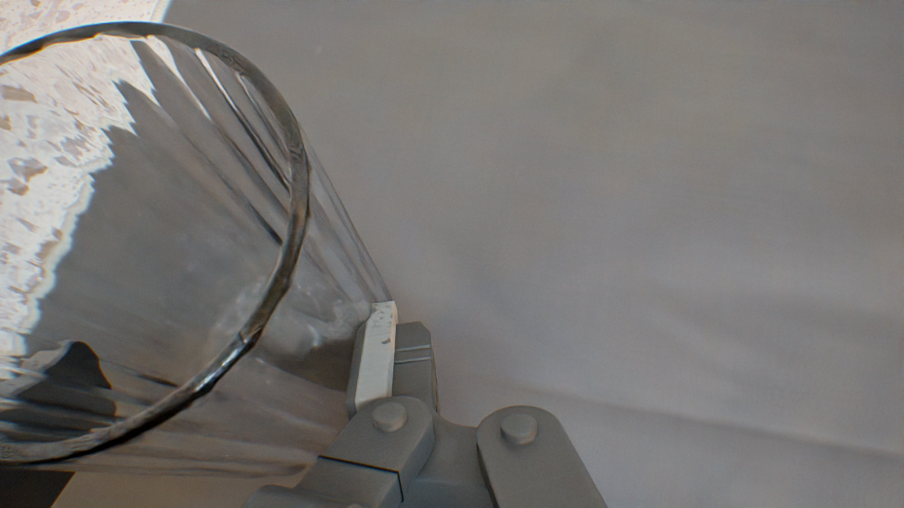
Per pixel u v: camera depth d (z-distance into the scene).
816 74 0.202
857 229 0.183
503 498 0.077
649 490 0.163
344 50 0.220
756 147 0.195
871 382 0.168
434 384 0.117
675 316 0.178
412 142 0.205
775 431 0.165
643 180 0.194
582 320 0.180
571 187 0.195
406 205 0.197
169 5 0.233
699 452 0.165
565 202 0.193
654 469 0.164
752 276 0.180
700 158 0.195
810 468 0.162
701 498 0.161
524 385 0.174
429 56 0.216
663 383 0.172
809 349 0.172
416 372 0.114
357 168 0.203
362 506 0.076
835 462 0.162
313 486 0.083
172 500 0.171
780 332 0.174
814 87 0.201
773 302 0.177
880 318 0.174
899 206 0.184
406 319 0.184
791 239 0.183
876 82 0.199
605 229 0.189
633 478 0.164
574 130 0.202
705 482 0.162
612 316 0.179
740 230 0.186
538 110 0.205
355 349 0.116
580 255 0.187
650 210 0.190
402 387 0.110
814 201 0.187
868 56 0.203
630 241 0.187
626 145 0.198
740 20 0.212
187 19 0.230
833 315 0.175
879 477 0.160
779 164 0.192
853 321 0.174
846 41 0.206
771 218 0.186
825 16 0.210
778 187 0.189
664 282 0.182
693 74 0.206
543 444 0.085
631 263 0.184
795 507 0.159
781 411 0.167
